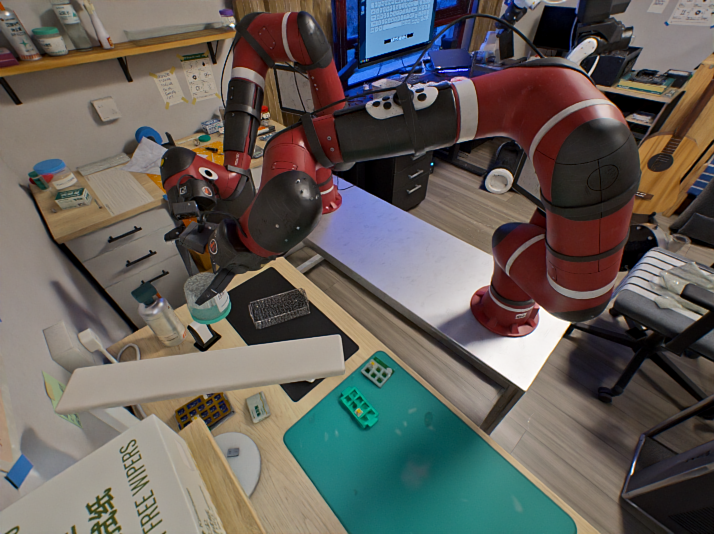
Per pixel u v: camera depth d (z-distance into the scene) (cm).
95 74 147.8
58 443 44.0
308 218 45.2
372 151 52.4
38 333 60.1
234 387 37.2
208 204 74.4
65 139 152.1
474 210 252.9
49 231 132.9
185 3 156.3
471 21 305.2
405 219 143.2
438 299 111.5
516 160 271.5
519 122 46.9
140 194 141.7
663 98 252.6
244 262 51.5
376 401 76.6
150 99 165.9
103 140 161.6
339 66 239.2
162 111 171.9
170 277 163.4
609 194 40.9
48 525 22.2
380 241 133.3
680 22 271.4
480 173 284.6
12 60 121.4
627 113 278.0
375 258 126.3
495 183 264.2
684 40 274.4
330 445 70.2
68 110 147.9
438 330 103.0
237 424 74.0
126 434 26.0
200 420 33.9
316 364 38.6
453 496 63.6
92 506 22.8
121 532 21.8
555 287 62.2
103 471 24.3
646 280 136.5
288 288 102.0
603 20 197.5
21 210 111.4
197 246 54.0
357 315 185.3
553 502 62.7
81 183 149.0
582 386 154.3
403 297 112.4
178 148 76.2
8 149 141.8
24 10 126.2
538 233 75.5
